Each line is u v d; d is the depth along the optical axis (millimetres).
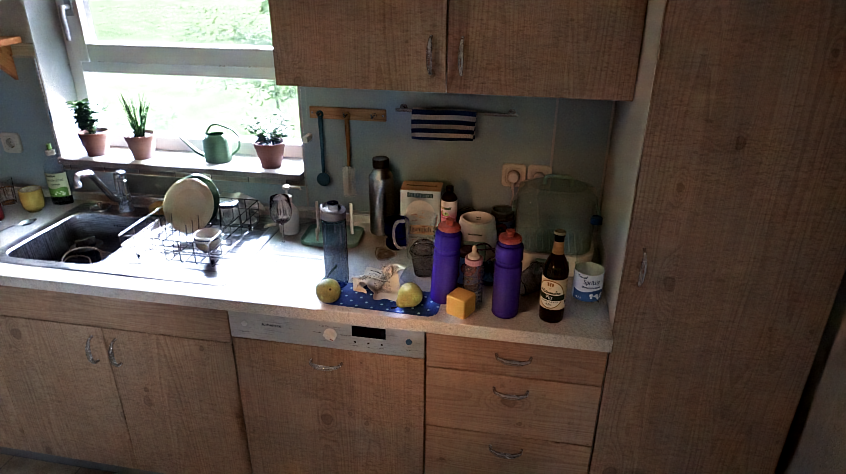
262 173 2211
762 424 1638
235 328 1832
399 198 2183
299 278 1855
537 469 1850
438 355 1739
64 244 2249
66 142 2397
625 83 1554
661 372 1628
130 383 2019
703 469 1737
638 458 1763
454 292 1668
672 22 1268
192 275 1865
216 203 2113
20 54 2222
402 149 2102
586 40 1528
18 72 2251
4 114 2340
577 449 1790
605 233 1898
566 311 1693
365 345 1769
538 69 1579
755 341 1539
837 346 1515
